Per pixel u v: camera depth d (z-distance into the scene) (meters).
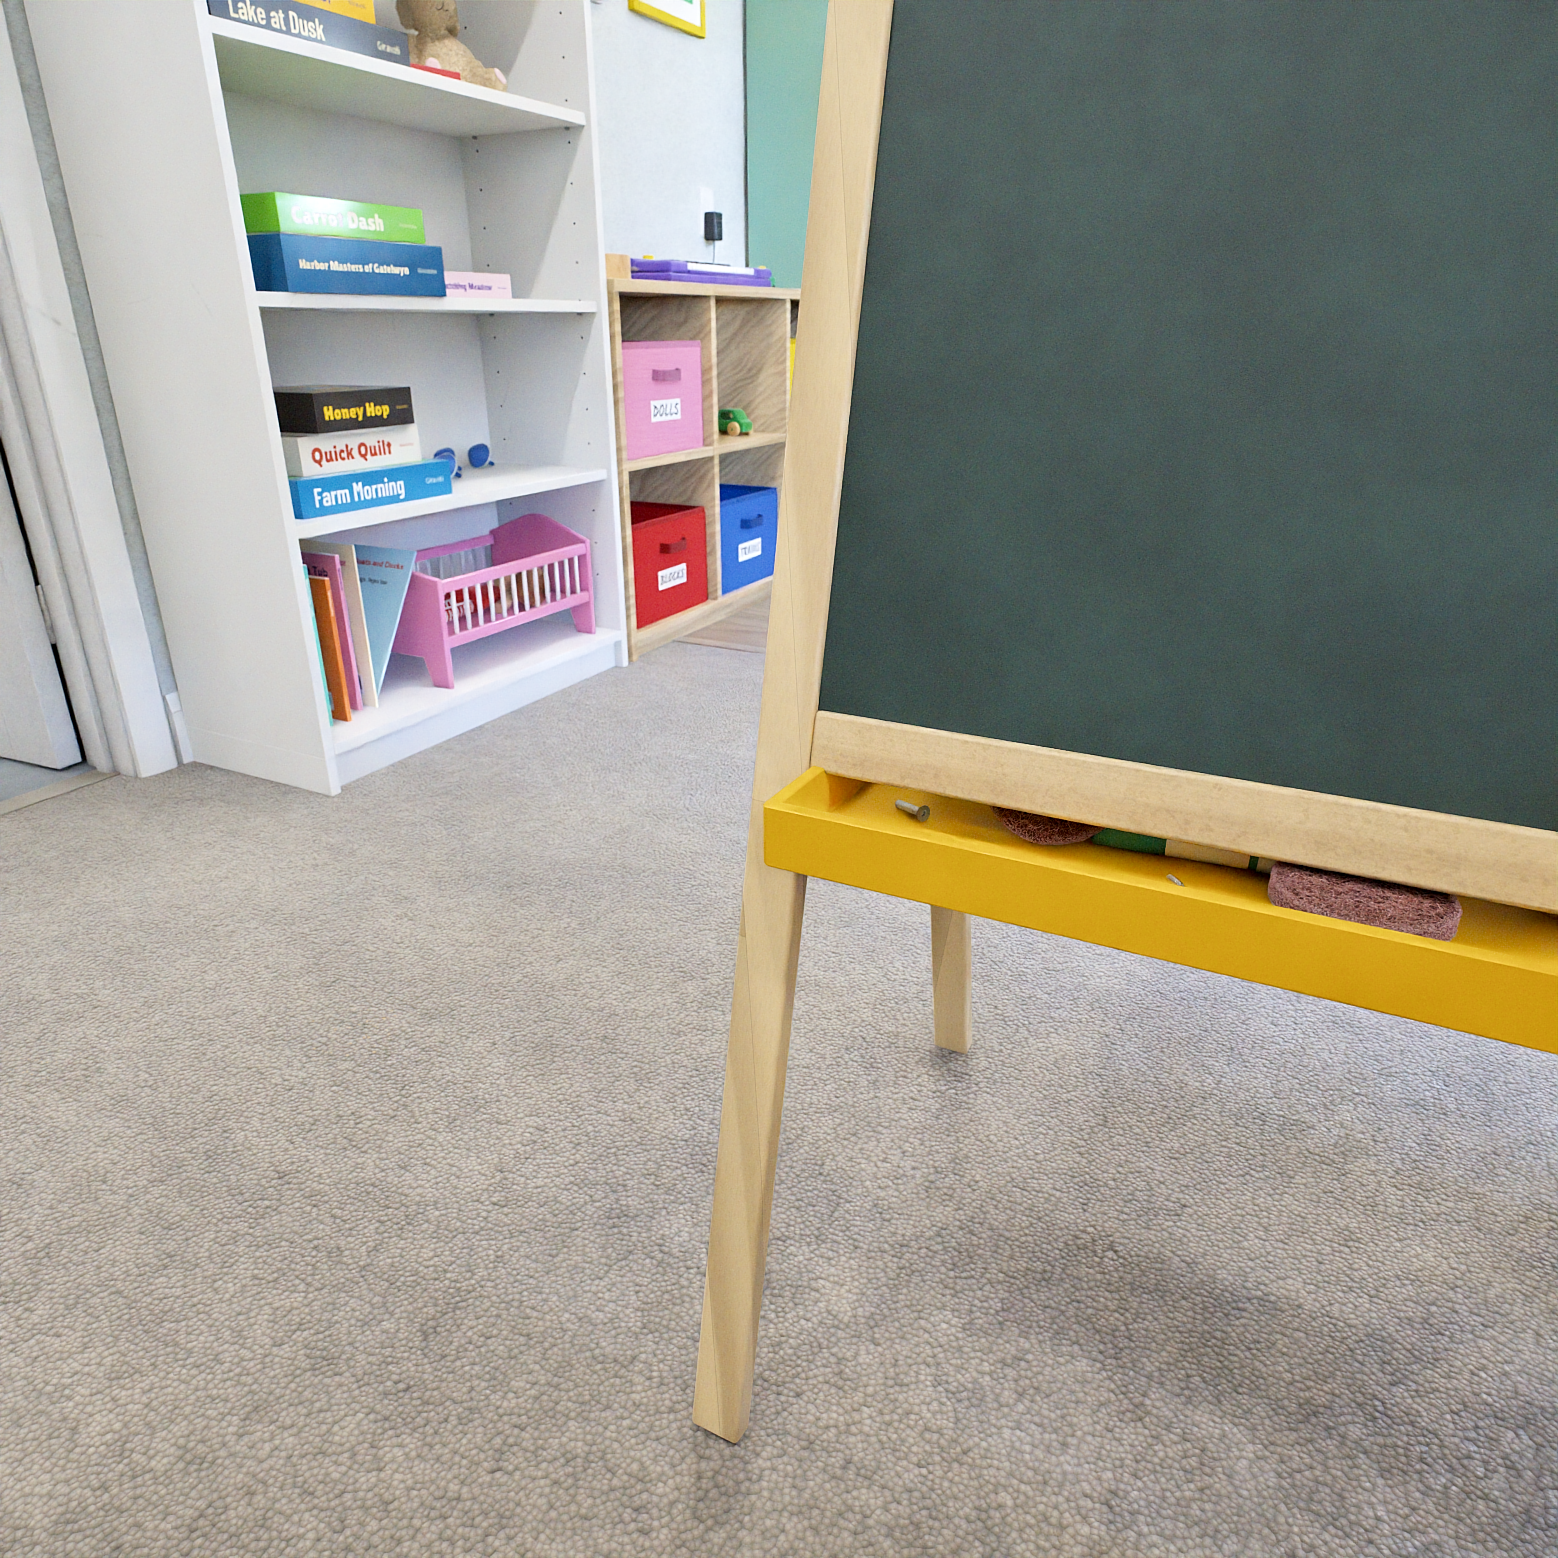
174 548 1.620
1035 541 0.532
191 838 1.514
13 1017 1.122
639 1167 0.920
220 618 1.626
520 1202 0.884
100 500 1.580
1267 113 0.464
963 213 0.526
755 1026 0.638
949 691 0.562
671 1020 1.115
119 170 1.408
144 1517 0.650
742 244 3.008
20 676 1.683
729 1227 0.666
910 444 0.554
